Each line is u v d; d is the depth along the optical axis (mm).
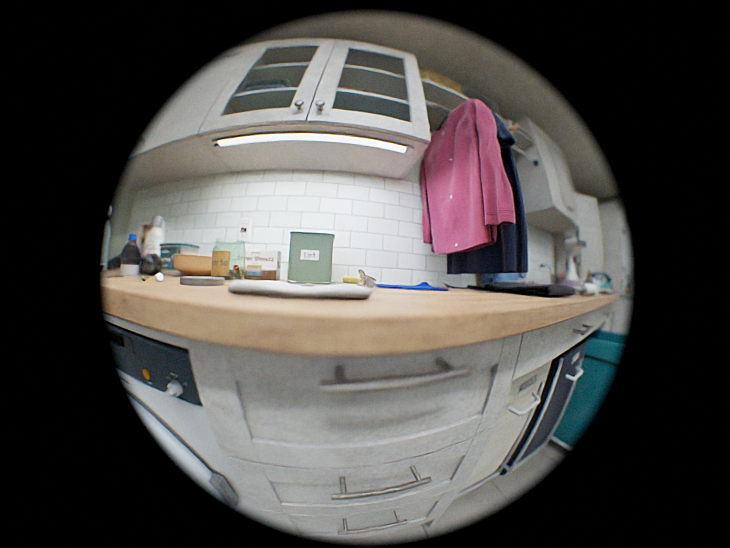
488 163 410
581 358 409
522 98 659
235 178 679
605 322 475
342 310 159
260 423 174
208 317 121
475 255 625
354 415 198
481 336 173
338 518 184
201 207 645
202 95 341
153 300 105
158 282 203
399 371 201
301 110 435
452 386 226
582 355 409
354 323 146
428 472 228
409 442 207
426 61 638
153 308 105
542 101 584
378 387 150
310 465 178
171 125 321
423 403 217
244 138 451
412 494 216
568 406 430
